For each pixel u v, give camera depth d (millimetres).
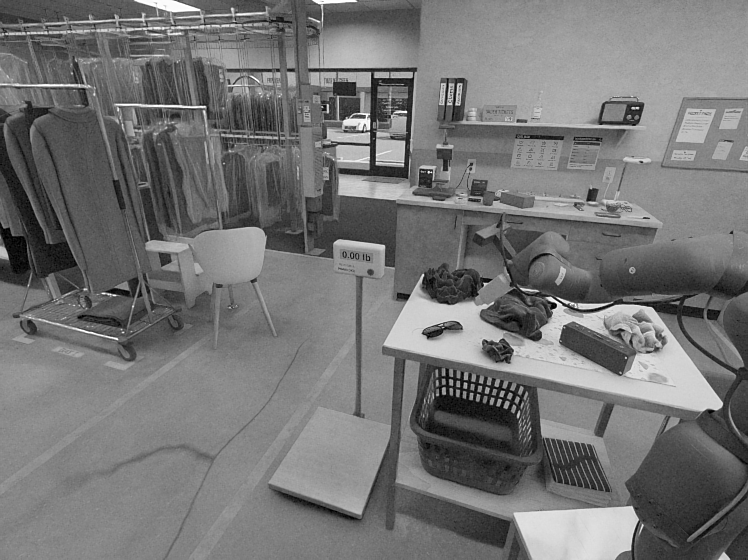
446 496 1329
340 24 5504
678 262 546
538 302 1252
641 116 2764
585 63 2748
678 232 2968
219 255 2347
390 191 7829
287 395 2178
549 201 2958
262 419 2006
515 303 1227
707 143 2699
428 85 3123
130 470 1710
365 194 7484
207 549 1413
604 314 1321
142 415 2013
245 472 1713
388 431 1849
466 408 1705
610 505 1315
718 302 3068
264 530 1481
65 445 1826
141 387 2211
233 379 2295
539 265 788
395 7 5121
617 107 2666
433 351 1095
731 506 476
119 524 1490
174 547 1417
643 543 661
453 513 1562
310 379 2312
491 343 1088
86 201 2190
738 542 1054
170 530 1473
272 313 3045
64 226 2080
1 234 2334
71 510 1537
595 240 2604
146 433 1903
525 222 2702
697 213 2883
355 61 5631
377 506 1581
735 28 2443
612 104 2671
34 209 2122
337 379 2319
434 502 1604
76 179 2121
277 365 2430
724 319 494
